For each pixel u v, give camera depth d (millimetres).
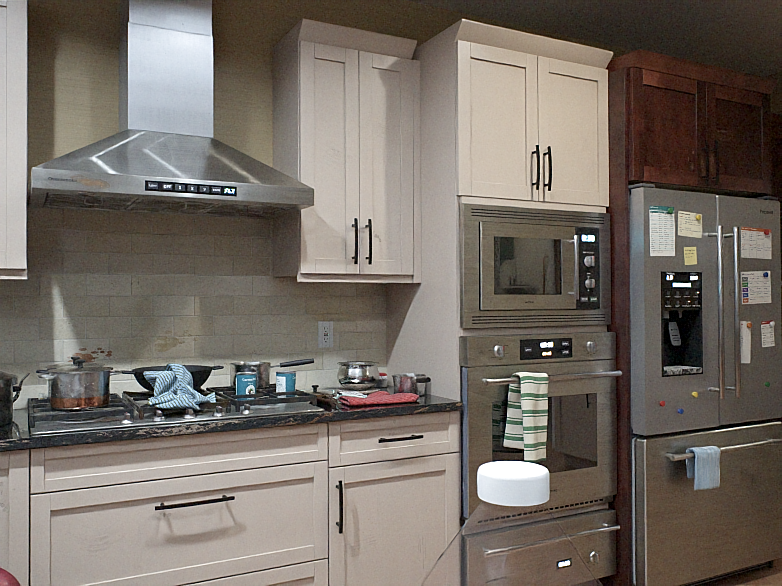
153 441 2189
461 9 3432
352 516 2508
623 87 3016
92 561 2112
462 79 2737
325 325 3105
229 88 2931
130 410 2254
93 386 2227
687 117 3165
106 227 2699
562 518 2924
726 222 3192
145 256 2763
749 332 3256
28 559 2026
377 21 3255
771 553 3310
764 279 3311
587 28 3679
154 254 2780
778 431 3345
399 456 2588
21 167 2279
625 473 3002
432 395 2863
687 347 3163
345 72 2815
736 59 4165
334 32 2777
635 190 2990
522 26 3644
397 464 2584
